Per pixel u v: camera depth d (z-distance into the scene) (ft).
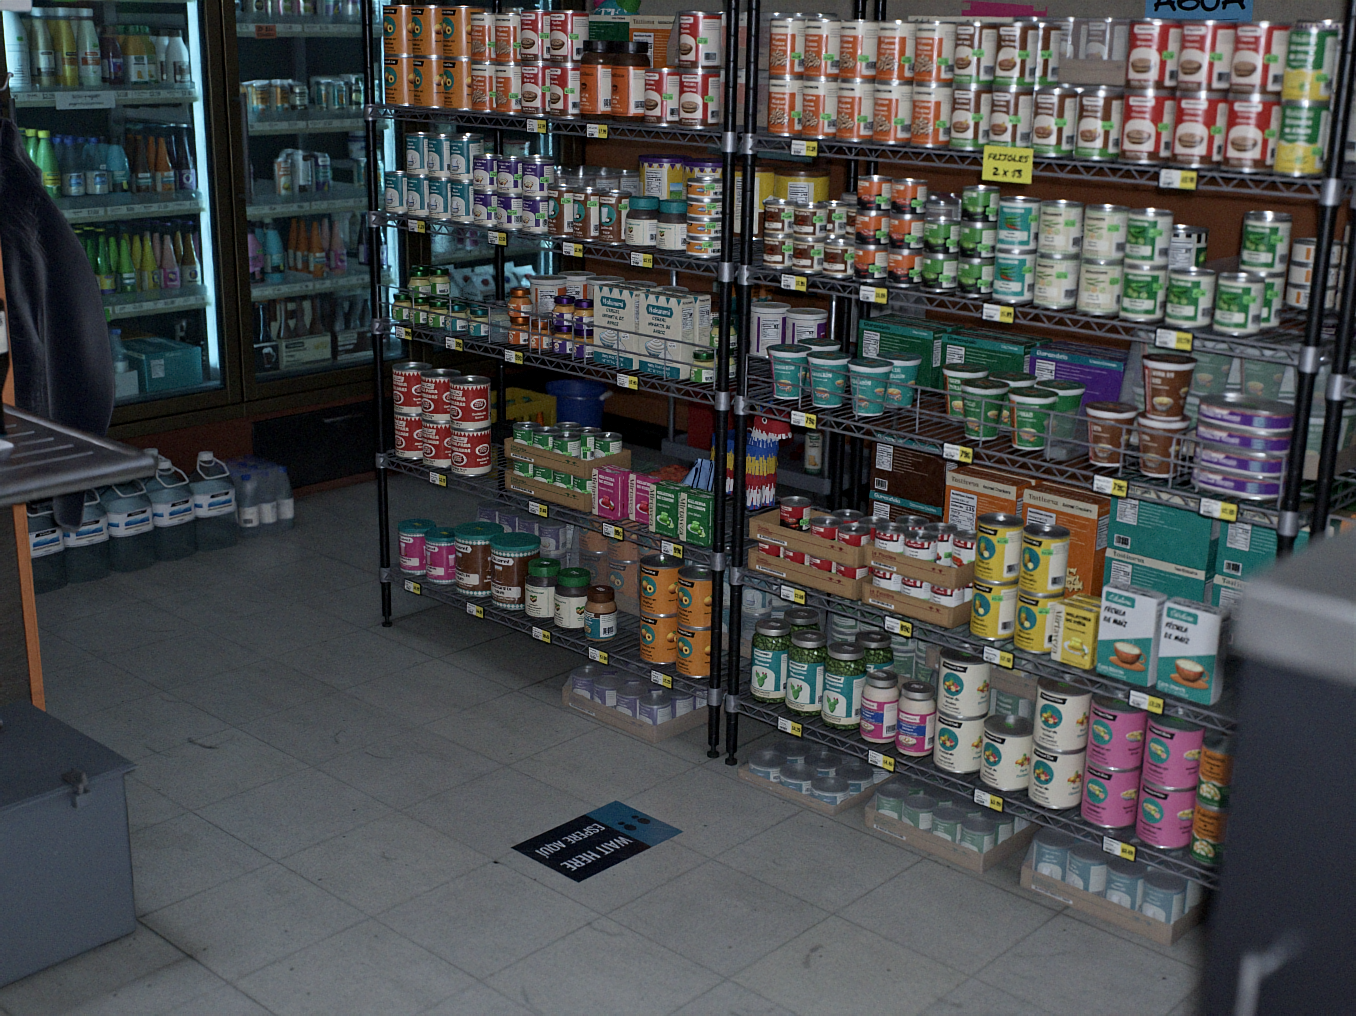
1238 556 10.290
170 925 9.973
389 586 14.778
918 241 10.366
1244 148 8.771
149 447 17.207
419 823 11.283
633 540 12.447
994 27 9.749
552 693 13.483
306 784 11.820
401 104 13.396
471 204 13.121
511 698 13.370
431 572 14.313
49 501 11.236
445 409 13.865
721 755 12.410
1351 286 8.467
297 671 13.832
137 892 10.337
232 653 14.191
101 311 10.665
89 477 8.560
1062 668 10.113
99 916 9.605
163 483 16.288
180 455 17.499
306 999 9.254
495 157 12.844
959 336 11.374
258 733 12.636
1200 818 9.735
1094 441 9.805
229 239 17.388
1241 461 9.174
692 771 12.138
